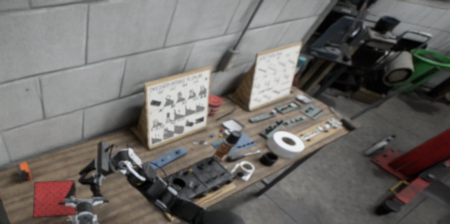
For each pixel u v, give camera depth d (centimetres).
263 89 144.3
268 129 131.0
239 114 144.5
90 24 79.1
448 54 328.2
